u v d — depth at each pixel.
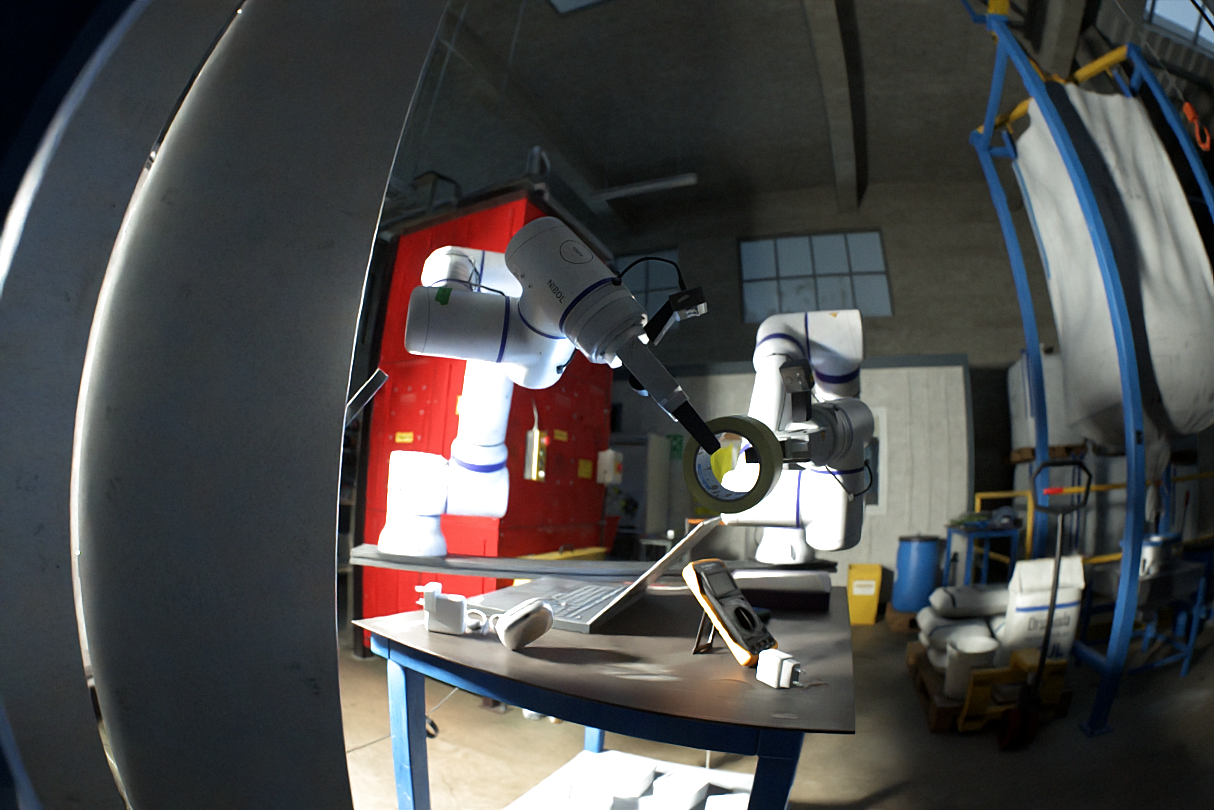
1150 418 1.253
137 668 0.520
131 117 0.534
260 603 0.638
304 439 0.702
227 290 0.671
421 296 0.676
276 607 0.647
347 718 1.807
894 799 1.147
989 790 0.965
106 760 0.419
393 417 2.736
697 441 0.570
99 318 1.171
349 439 6.544
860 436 0.750
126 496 0.565
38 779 0.254
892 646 2.961
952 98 4.363
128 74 0.494
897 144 5.656
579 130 6.544
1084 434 1.919
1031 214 2.280
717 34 4.460
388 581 2.592
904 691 2.120
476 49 4.682
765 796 0.482
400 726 0.764
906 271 6.394
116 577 0.535
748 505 0.551
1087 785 0.653
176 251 0.635
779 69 4.838
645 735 0.537
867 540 4.164
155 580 0.567
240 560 0.636
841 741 1.707
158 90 0.569
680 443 5.201
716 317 7.748
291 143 0.729
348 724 1.752
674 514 5.119
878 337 6.513
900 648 2.883
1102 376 1.551
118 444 0.568
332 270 0.744
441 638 0.755
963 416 3.885
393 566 1.325
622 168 7.446
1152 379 1.193
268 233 0.705
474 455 1.380
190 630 0.579
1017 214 5.473
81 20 0.057
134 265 0.599
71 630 0.450
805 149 6.321
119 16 0.061
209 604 0.602
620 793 1.151
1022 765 1.015
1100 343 1.548
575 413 2.962
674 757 1.749
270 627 0.637
